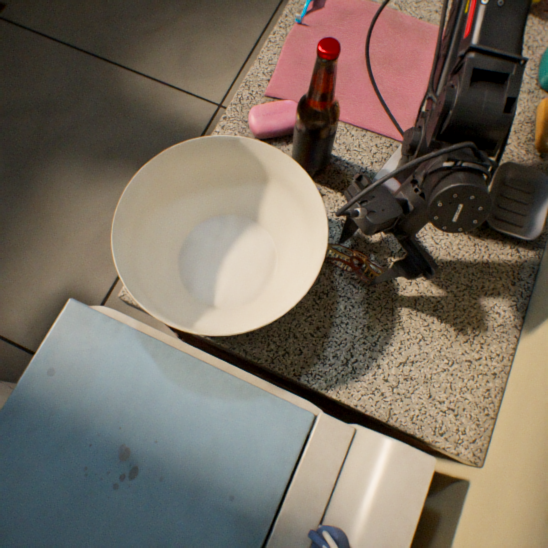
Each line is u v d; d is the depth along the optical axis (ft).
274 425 1.970
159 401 1.994
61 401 1.989
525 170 2.307
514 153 2.409
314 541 1.737
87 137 5.682
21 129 5.706
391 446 1.843
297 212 2.104
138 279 1.938
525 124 2.466
